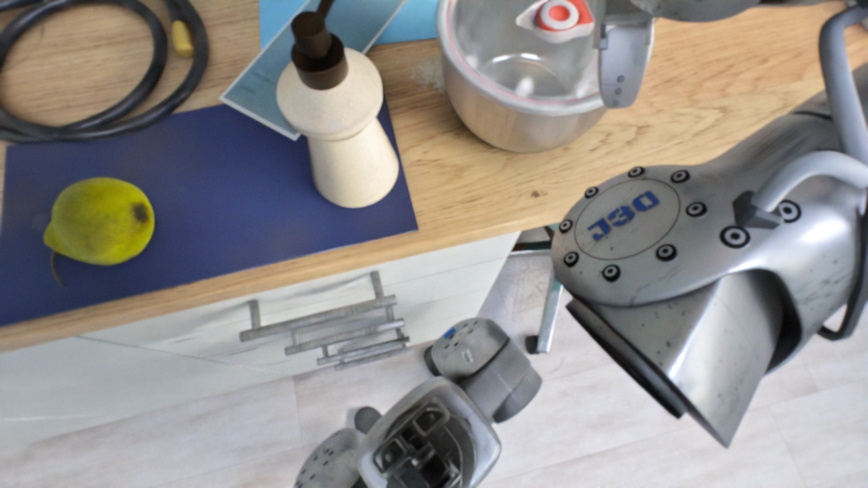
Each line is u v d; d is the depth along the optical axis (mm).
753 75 454
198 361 696
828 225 144
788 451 1162
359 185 362
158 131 426
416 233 398
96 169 413
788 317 187
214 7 482
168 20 476
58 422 906
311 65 263
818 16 479
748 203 146
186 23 475
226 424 1179
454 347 567
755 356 162
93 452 1157
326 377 1218
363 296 576
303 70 262
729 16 160
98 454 1155
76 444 1163
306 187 407
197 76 440
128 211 344
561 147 427
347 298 565
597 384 1214
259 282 384
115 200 342
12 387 565
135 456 1154
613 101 256
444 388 483
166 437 1168
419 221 402
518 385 540
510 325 1265
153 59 443
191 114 433
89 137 405
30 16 462
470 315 940
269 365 898
